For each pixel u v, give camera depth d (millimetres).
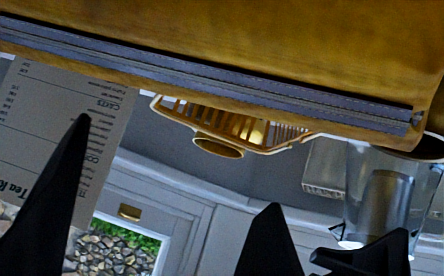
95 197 477
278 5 206
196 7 211
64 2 222
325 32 208
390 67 212
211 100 279
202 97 278
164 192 1169
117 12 219
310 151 1212
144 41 235
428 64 208
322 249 507
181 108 1249
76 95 520
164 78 266
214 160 1258
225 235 1203
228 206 1230
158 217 1161
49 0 223
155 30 223
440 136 478
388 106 237
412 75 213
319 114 262
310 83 238
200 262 1157
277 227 181
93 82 529
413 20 203
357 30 206
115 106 520
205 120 642
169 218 1174
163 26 220
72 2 221
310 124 278
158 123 1207
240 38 216
